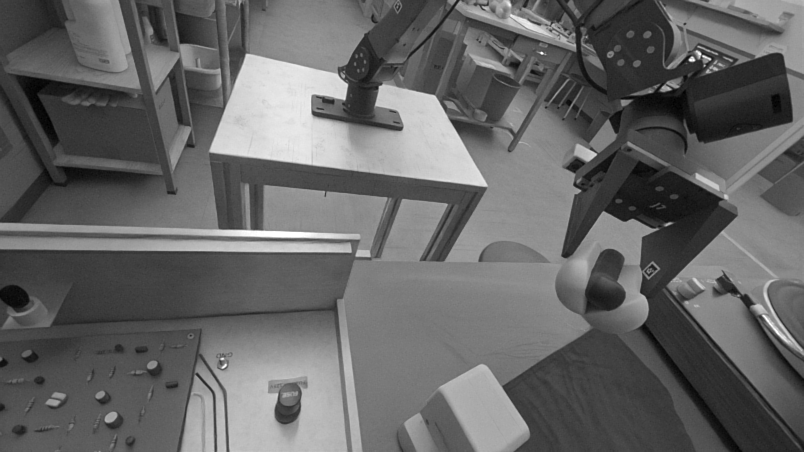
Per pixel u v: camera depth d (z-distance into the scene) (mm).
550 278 533
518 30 1978
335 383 306
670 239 302
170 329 297
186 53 1710
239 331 314
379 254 1272
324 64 2907
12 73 976
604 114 3469
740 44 2732
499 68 2796
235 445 253
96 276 248
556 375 401
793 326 446
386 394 329
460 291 456
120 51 1086
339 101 669
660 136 307
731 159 2748
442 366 368
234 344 304
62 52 1097
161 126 1190
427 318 408
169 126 1407
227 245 247
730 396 395
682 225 297
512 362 399
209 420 259
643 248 328
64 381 239
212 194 1452
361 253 1275
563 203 2355
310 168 513
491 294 469
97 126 1175
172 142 1440
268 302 323
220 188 508
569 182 2641
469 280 476
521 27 2013
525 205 2179
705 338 423
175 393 253
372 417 311
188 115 1515
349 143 585
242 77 643
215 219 1360
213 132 1765
